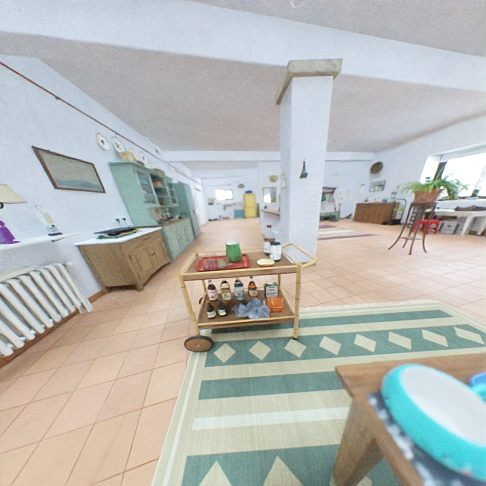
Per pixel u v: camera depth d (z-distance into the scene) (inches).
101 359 40.97
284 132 70.39
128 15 44.17
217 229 241.98
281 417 27.87
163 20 45.97
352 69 61.62
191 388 33.14
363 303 56.13
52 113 60.55
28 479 23.01
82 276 64.43
